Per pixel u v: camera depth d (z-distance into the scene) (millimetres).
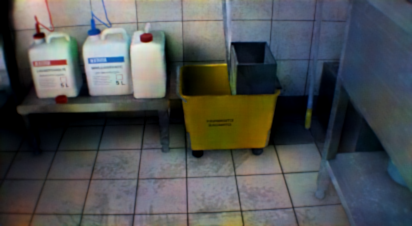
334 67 1812
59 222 1409
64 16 1693
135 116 2002
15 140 1834
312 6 1737
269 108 1583
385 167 1369
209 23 1760
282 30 1796
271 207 1490
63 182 1595
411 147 811
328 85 1818
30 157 1727
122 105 1612
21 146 1795
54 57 1555
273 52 1854
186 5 1708
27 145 1802
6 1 1628
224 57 1856
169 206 1496
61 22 1707
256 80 1533
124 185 1590
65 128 1927
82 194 1539
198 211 1475
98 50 1553
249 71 1510
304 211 1468
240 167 1688
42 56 1548
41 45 1556
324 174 1452
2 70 1715
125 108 1620
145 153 1765
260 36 1808
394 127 889
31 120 1646
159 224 1418
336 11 1755
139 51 1531
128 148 1795
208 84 1798
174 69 1875
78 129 1918
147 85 1614
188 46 1815
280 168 1681
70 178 1617
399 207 1198
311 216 1446
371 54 997
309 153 1765
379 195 1249
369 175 1335
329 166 1384
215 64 1764
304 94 1992
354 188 1282
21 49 1762
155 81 1606
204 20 1753
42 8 1664
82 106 1603
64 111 1610
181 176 1640
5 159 1710
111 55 1569
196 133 1639
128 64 1600
